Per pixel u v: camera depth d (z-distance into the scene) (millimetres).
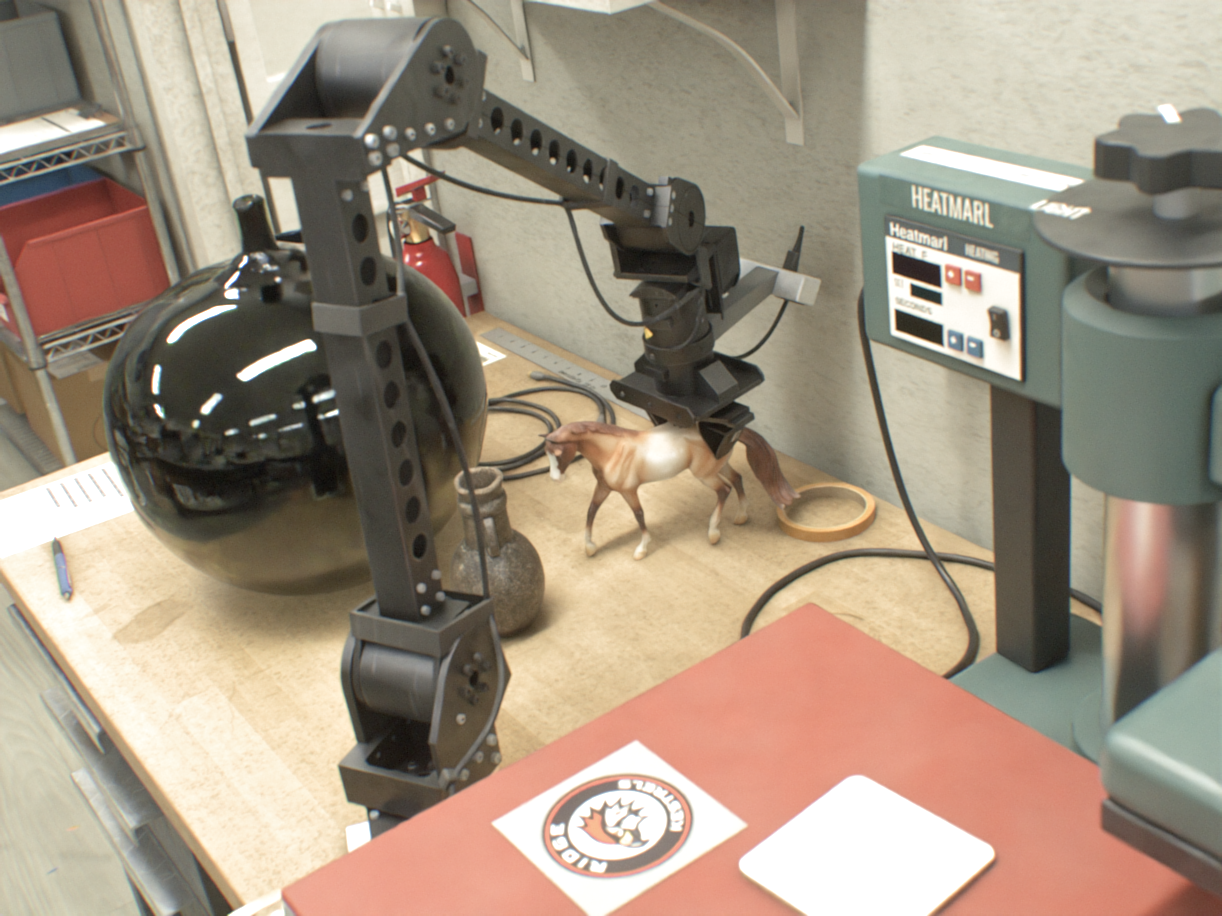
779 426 1609
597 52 1631
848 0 1290
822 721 937
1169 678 920
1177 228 798
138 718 1314
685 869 840
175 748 1268
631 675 1274
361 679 1025
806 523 1451
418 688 1004
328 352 936
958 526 1426
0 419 3634
